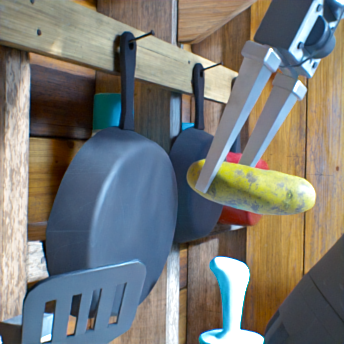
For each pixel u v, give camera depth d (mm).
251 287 1366
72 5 721
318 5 470
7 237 658
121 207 758
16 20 632
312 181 1315
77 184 721
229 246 1417
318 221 1309
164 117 1027
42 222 937
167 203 875
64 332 435
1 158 650
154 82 916
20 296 679
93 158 740
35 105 934
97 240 718
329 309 220
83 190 718
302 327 226
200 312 1444
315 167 1312
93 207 712
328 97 1302
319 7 470
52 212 712
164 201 865
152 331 1034
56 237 710
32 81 926
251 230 1367
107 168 733
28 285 928
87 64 756
